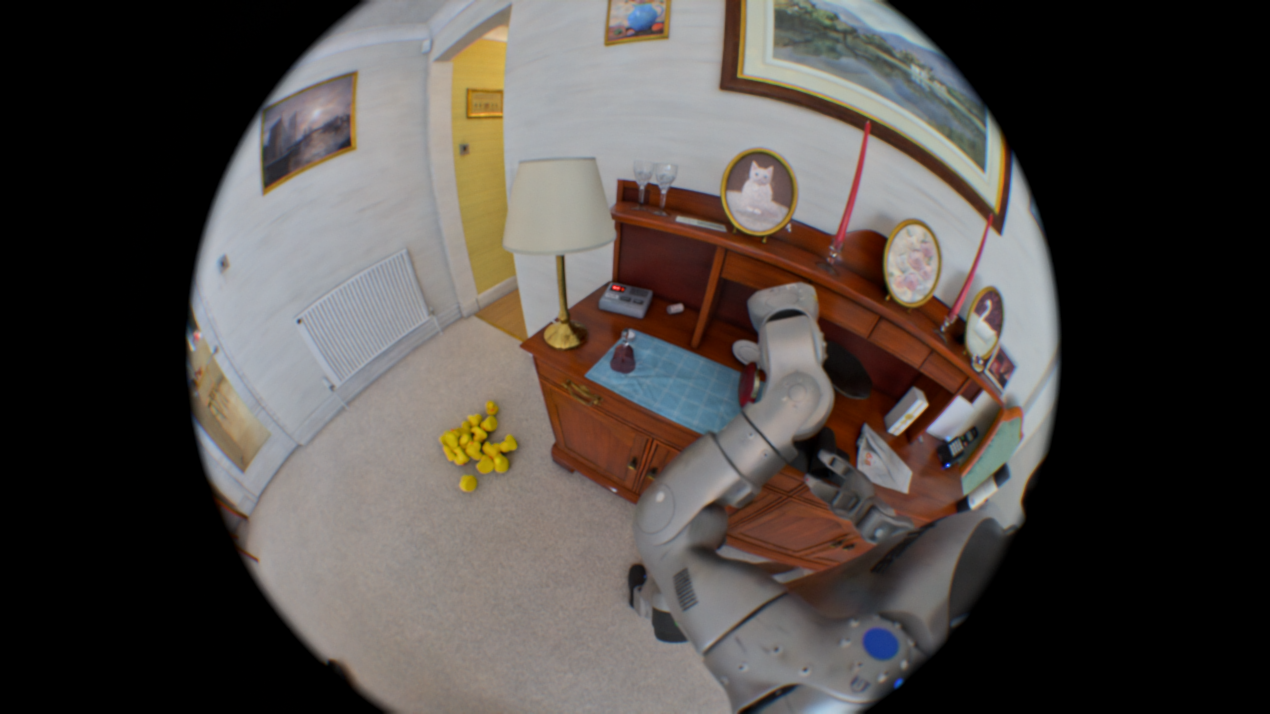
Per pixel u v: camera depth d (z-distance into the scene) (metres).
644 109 0.570
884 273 0.373
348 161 0.639
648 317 0.810
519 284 1.363
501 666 0.382
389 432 1.114
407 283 1.385
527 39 0.471
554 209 0.398
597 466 0.983
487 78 1.022
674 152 0.625
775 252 0.473
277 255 0.445
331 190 0.636
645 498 0.192
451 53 0.603
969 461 0.292
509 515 0.937
